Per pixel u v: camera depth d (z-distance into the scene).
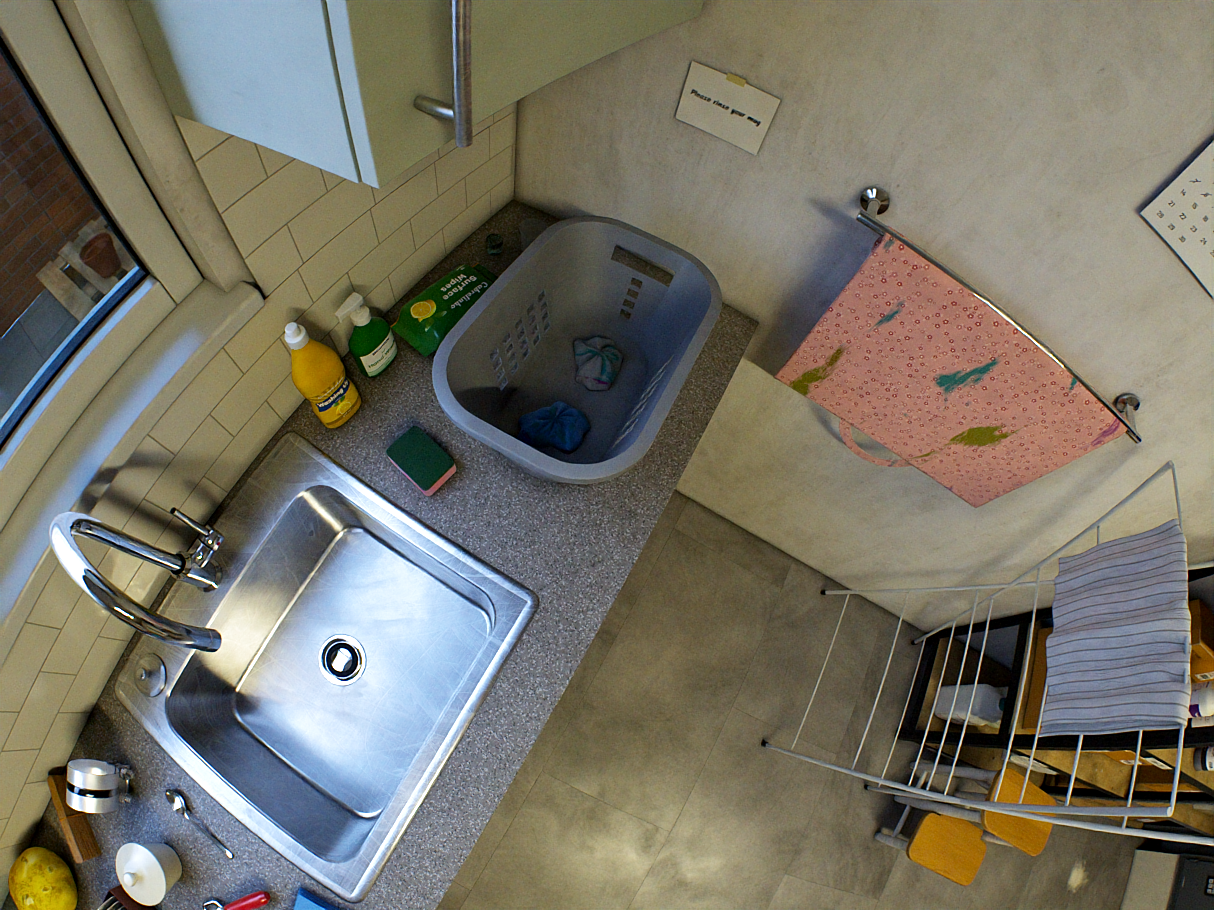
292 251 0.543
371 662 0.740
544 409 0.762
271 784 0.549
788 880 1.278
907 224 0.654
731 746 1.455
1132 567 0.583
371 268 0.718
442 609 0.802
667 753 1.415
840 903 1.254
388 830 0.507
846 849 1.345
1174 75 0.264
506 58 0.294
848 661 1.642
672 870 1.253
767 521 1.650
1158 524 0.743
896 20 0.427
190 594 0.565
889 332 0.733
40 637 0.341
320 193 0.530
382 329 0.715
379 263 0.730
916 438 0.882
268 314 0.562
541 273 0.722
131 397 0.407
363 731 0.690
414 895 0.476
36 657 0.336
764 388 1.138
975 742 1.177
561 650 0.658
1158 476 0.606
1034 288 0.605
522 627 0.657
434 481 0.689
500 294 0.644
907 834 1.389
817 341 0.830
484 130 0.762
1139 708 0.444
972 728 1.503
